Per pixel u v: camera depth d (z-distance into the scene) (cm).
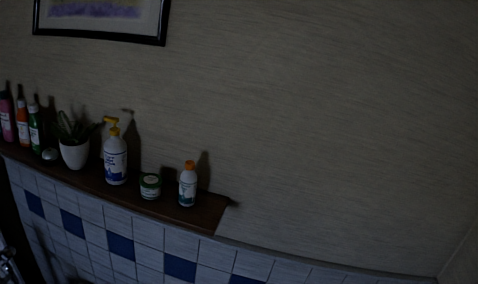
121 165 83.0
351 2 61.0
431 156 70.6
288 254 94.5
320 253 92.3
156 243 105.9
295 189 84.6
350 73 68.2
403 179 75.4
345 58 67.0
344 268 90.6
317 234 89.4
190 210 81.7
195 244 101.0
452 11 53.9
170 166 91.3
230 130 81.9
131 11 73.5
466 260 71.8
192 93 80.0
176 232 100.8
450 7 53.6
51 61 86.5
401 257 86.1
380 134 72.3
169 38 75.0
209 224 77.9
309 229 89.2
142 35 75.4
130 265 116.8
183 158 89.0
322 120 74.8
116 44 79.0
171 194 86.7
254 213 91.3
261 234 94.1
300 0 63.9
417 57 61.8
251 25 69.2
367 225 84.0
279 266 96.7
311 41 67.5
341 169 78.9
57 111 94.3
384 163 75.1
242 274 102.3
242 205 91.0
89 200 106.1
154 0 71.0
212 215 81.5
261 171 84.8
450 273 78.5
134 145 91.5
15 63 91.0
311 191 83.7
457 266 75.8
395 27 60.5
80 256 126.0
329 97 72.0
